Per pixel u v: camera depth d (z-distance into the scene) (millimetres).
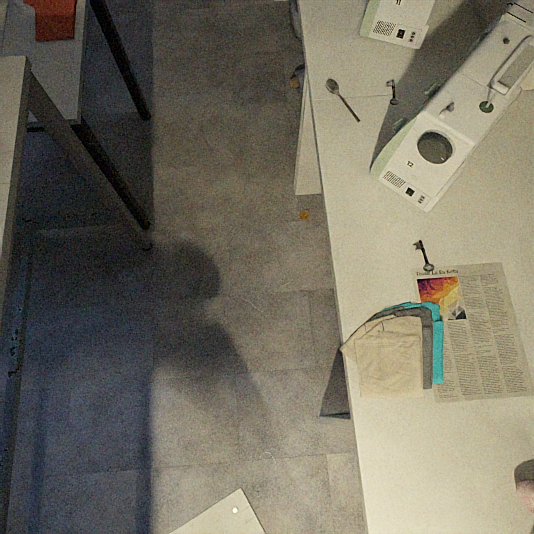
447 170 881
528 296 985
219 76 2097
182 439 1581
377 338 938
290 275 1777
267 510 1507
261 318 1721
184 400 1624
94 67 2117
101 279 1775
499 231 1036
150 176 1925
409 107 1149
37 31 1230
